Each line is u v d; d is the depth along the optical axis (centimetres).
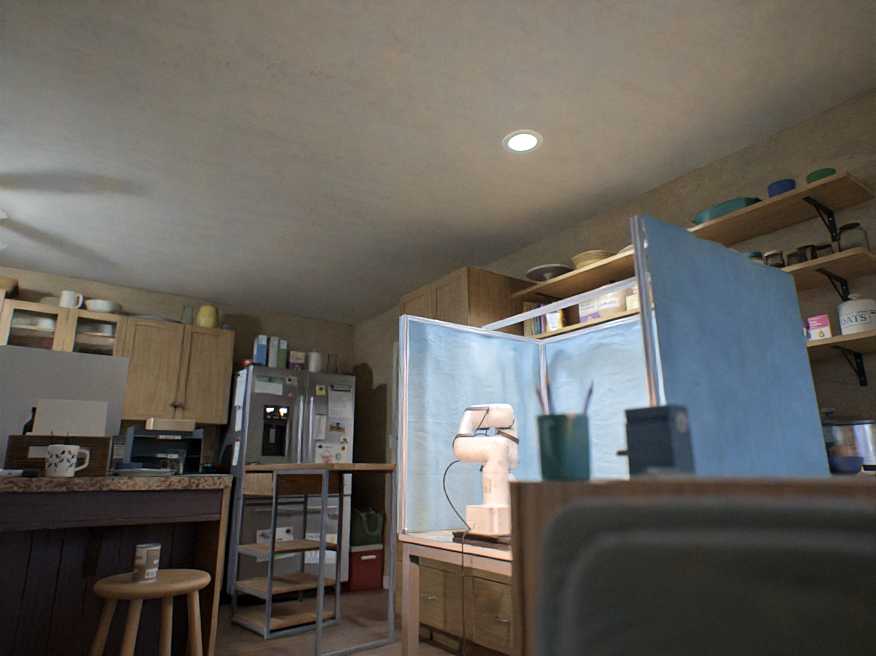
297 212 328.8
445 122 244.6
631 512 54.6
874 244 215.6
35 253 389.2
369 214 331.6
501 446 170.4
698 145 262.2
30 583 183.8
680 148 264.6
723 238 254.4
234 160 273.9
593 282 313.0
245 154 268.8
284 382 442.5
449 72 214.0
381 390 513.2
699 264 142.1
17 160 273.5
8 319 380.1
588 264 301.5
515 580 82.7
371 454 511.2
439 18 188.5
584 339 240.9
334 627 342.1
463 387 227.7
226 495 197.2
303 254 392.1
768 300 160.7
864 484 52.0
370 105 233.1
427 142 259.4
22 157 270.9
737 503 47.7
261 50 202.6
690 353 129.6
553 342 252.5
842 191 212.0
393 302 503.2
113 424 278.6
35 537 186.9
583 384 238.3
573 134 253.5
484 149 265.1
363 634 327.2
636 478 71.8
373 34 195.4
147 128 248.3
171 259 400.7
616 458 219.2
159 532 208.5
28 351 263.7
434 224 345.1
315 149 264.8
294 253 390.2
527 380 252.3
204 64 209.5
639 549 42.3
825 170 215.5
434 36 196.3
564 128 249.0
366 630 335.5
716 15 187.6
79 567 192.2
